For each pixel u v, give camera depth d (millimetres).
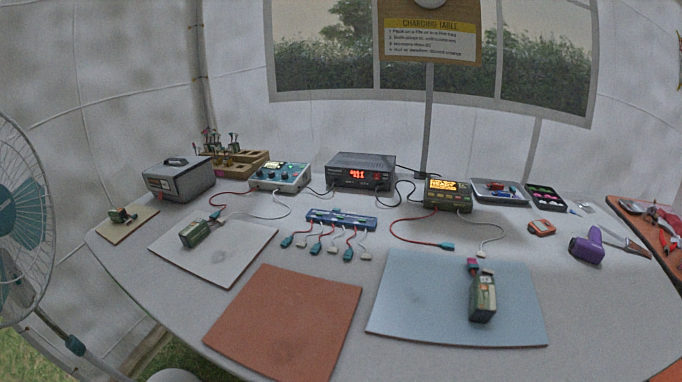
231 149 826
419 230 515
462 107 710
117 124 594
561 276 317
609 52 375
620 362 100
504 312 279
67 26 252
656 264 205
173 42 735
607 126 505
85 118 454
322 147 944
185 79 871
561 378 145
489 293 281
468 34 523
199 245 460
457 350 246
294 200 663
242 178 804
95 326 441
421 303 325
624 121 452
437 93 717
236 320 297
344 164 714
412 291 350
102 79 479
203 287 361
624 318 163
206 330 279
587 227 431
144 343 656
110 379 396
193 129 989
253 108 954
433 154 822
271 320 304
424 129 714
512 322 258
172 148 885
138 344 621
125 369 499
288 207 628
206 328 282
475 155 771
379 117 820
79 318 381
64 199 403
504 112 666
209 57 892
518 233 465
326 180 733
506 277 344
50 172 343
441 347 256
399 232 513
